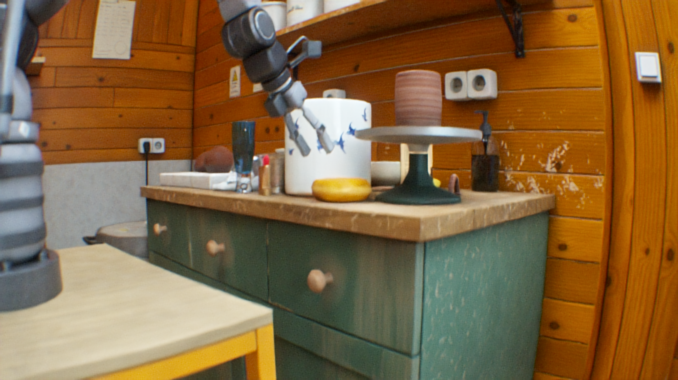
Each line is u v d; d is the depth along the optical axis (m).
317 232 0.693
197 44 2.124
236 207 0.831
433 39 1.150
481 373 0.743
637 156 0.882
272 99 0.610
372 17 1.138
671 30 0.762
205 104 2.066
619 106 0.905
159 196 1.124
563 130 0.923
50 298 0.444
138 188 1.952
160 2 1.945
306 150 0.706
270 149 1.694
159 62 1.992
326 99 0.788
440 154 1.164
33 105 1.504
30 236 0.426
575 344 0.915
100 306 0.455
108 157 1.839
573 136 0.904
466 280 0.664
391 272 0.592
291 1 1.303
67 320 0.392
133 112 1.918
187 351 0.404
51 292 0.448
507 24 0.923
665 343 0.821
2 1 0.369
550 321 0.963
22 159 0.412
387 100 1.279
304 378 0.754
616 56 0.892
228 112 1.909
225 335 0.439
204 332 0.417
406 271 0.574
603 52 0.861
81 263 0.652
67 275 0.568
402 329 0.584
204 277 0.986
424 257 0.575
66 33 1.581
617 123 0.914
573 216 0.917
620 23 0.867
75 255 0.708
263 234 0.798
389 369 0.604
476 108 1.078
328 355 0.694
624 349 0.910
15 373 0.250
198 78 2.117
